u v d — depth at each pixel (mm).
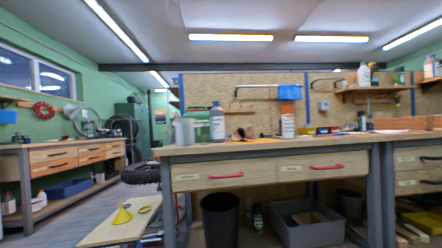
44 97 2082
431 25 2341
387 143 751
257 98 1277
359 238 941
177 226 1372
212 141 795
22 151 1327
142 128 3987
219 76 1241
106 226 687
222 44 2645
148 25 2094
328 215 1008
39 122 2006
